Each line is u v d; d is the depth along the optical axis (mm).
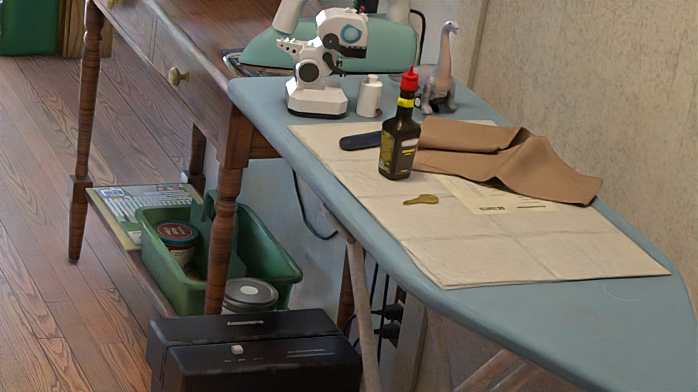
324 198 2445
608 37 2590
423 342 3188
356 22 2611
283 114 2662
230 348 3069
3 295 3951
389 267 2272
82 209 4054
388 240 2317
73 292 3994
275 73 3095
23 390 3610
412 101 2436
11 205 4354
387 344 3372
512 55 2844
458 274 2242
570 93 2693
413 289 2229
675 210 2462
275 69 2854
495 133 2617
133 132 4820
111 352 3777
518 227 2384
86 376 3681
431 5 3129
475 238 2341
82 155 4000
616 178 2592
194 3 3407
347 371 3078
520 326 2143
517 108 2840
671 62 2451
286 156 2560
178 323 3129
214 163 4170
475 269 2259
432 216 2389
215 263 3233
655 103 2491
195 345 3083
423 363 3196
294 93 2651
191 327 3121
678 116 2443
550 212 2436
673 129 2456
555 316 2175
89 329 3854
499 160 2545
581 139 2672
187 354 3037
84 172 4019
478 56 2946
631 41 2536
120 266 4126
